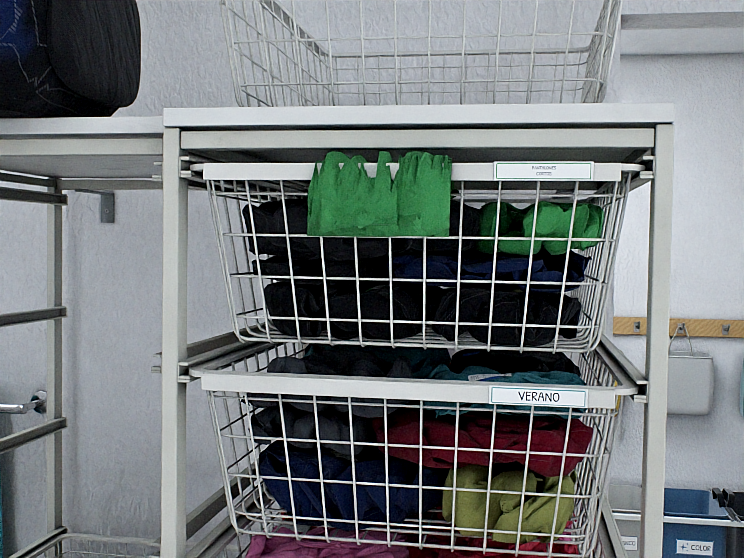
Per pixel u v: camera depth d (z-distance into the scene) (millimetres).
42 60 777
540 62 1347
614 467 3498
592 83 950
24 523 1525
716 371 3418
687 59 3394
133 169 1220
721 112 3380
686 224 3417
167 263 769
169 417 774
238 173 741
